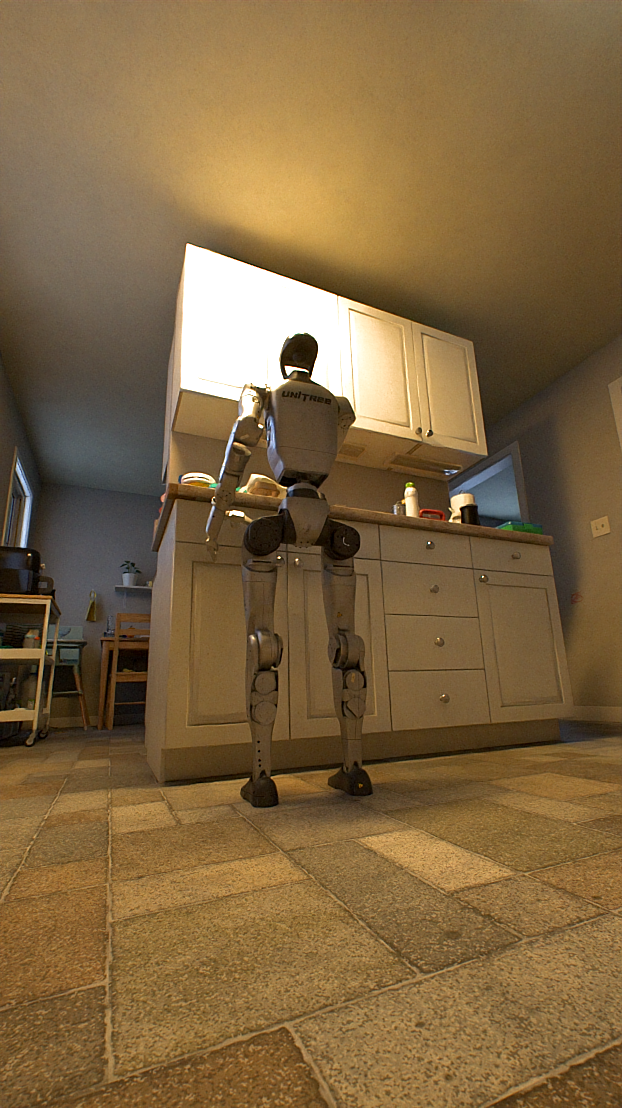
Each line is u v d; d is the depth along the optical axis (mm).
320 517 1268
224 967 438
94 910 565
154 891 614
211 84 1700
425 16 1547
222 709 1418
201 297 2091
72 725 4340
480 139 1902
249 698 1127
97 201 2086
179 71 1662
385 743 1716
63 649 4307
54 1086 310
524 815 905
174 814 1009
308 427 1313
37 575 2867
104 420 3733
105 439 4008
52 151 1890
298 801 1087
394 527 1848
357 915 529
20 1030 364
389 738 1727
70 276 2452
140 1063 327
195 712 1386
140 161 1937
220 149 1904
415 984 403
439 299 2681
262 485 1657
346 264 2439
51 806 1126
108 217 2158
